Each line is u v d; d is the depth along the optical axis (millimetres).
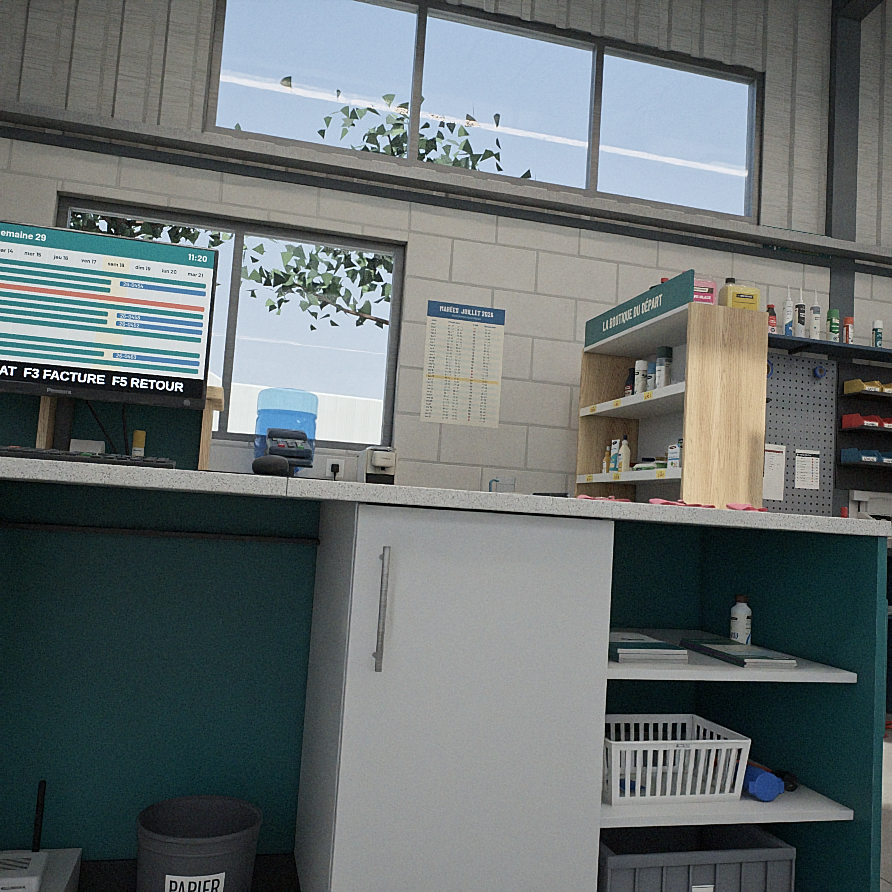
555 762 1448
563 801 1447
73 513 1828
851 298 4731
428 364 4091
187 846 1499
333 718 1459
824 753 1706
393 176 4003
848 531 1585
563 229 4320
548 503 1438
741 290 4343
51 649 1800
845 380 4675
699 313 3102
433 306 4116
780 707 1850
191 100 3949
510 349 4205
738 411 3116
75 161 3745
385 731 1378
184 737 1856
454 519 1430
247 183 3929
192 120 3954
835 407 4658
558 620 1466
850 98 4817
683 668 1563
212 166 3889
